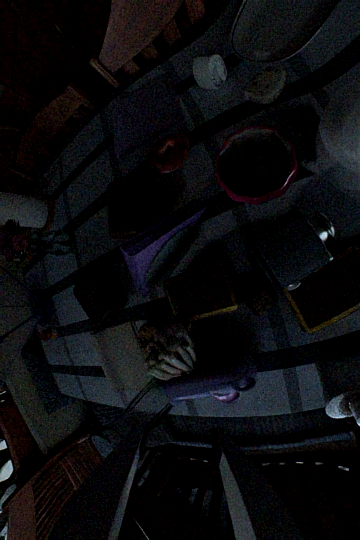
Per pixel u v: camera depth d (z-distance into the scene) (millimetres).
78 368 627
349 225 251
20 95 752
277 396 323
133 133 419
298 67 239
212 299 304
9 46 609
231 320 358
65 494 821
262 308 318
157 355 318
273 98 267
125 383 509
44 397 1014
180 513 459
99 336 526
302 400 300
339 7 212
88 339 573
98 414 772
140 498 539
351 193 239
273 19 242
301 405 300
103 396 575
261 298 319
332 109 180
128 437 97
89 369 593
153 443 773
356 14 205
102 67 376
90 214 515
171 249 352
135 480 642
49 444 907
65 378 691
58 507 774
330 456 452
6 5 553
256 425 641
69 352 642
